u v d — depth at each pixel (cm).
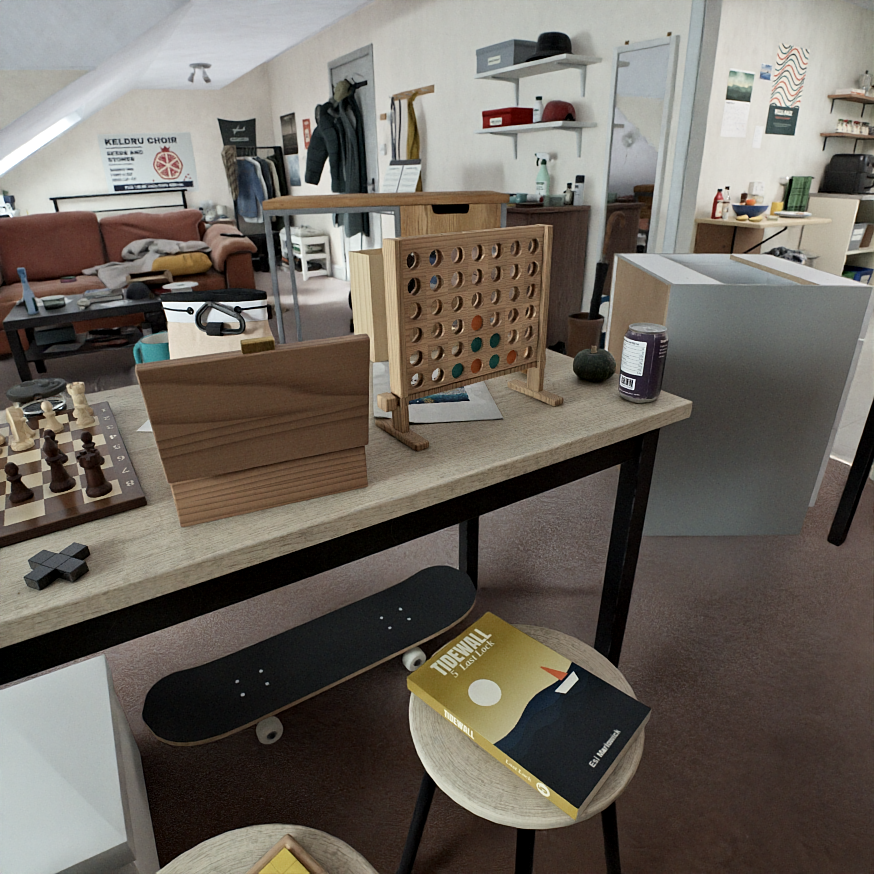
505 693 72.2
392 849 98.8
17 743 87.6
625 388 88.5
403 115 435.5
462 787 63.1
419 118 417.8
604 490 209.2
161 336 97.1
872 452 160.0
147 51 403.3
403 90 427.0
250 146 689.4
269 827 59.3
